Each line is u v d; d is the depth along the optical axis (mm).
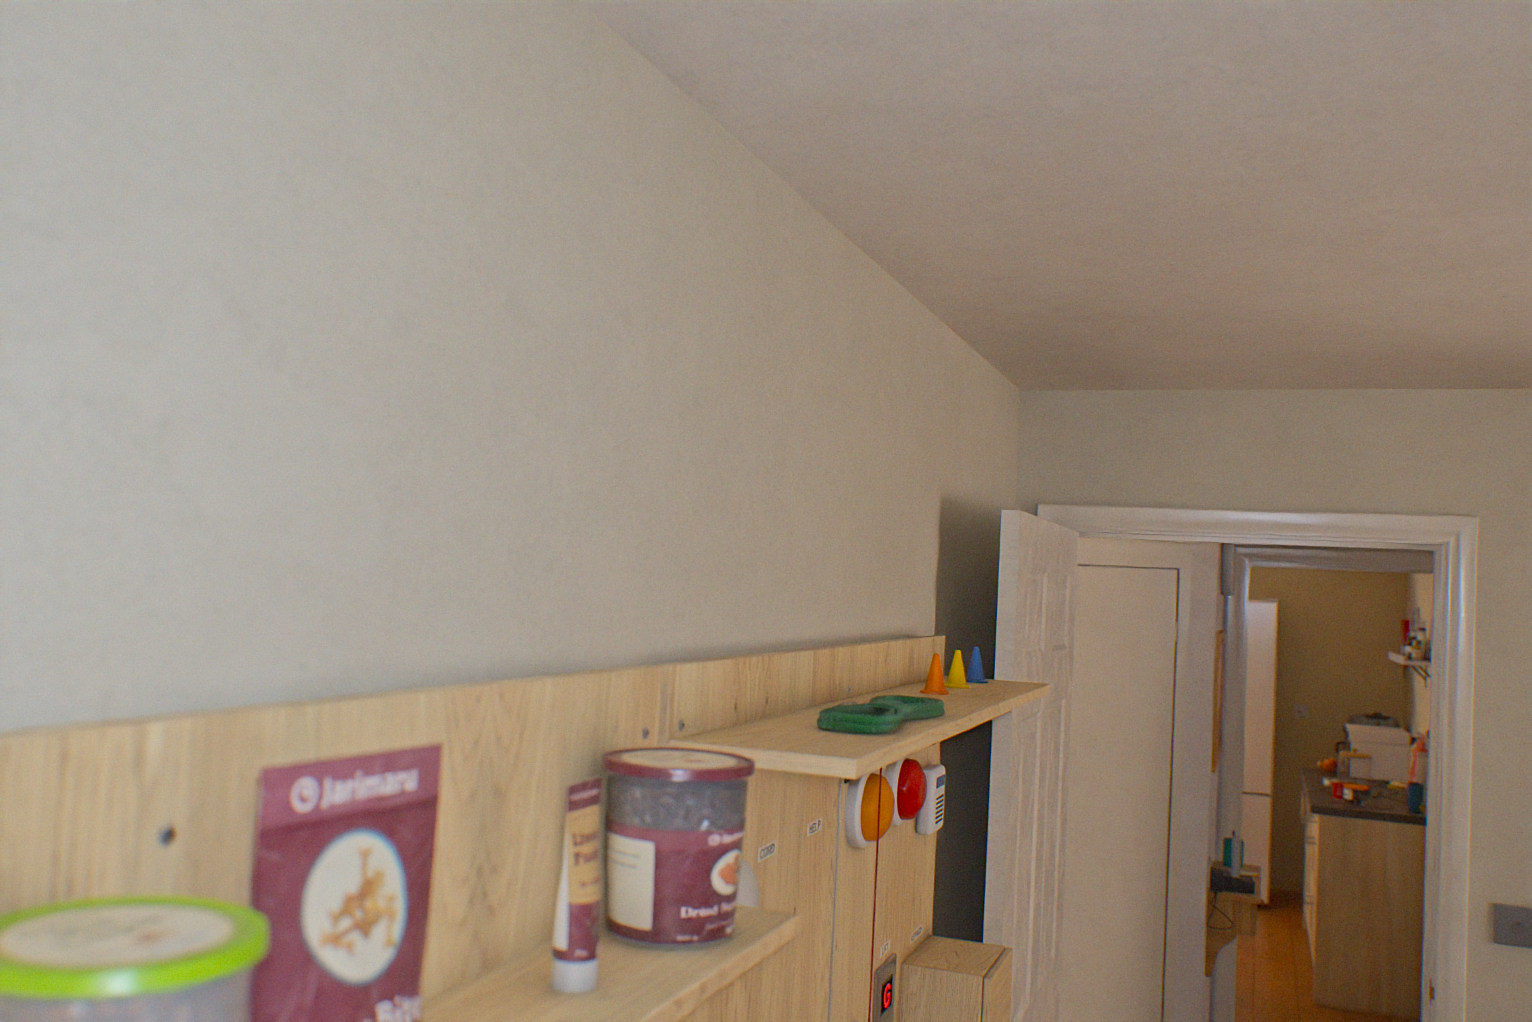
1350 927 5978
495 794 975
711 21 1184
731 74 1307
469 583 1022
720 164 1460
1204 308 2250
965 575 2746
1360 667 8313
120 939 552
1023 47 1206
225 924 582
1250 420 3084
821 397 1818
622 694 1165
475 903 954
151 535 728
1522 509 2871
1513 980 2822
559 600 1155
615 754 1109
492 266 1038
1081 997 4276
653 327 1314
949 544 2595
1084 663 4339
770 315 1622
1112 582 4323
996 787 2408
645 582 1315
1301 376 2873
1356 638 8332
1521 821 2835
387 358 918
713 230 1448
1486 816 2859
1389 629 8268
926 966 2125
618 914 1060
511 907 1001
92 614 693
